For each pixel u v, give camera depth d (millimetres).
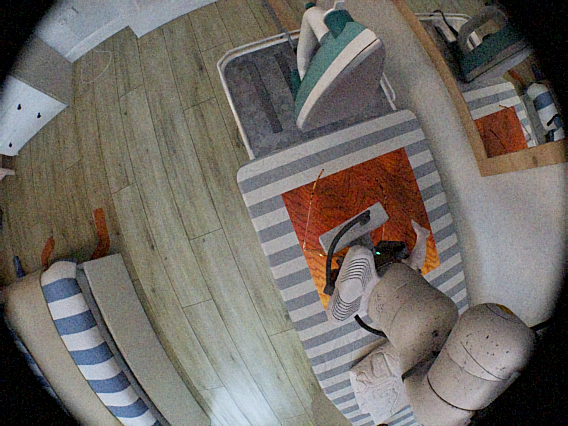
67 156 1367
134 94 1381
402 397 440
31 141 1370
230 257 1351
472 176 433
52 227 1350
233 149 1370
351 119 493
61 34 1067
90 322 858
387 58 563
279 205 476
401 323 200
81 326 816
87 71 1388
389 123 482
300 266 473
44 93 1050
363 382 393
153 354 1201
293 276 472
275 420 1313
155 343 1279
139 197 1360
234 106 468
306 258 473
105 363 824
